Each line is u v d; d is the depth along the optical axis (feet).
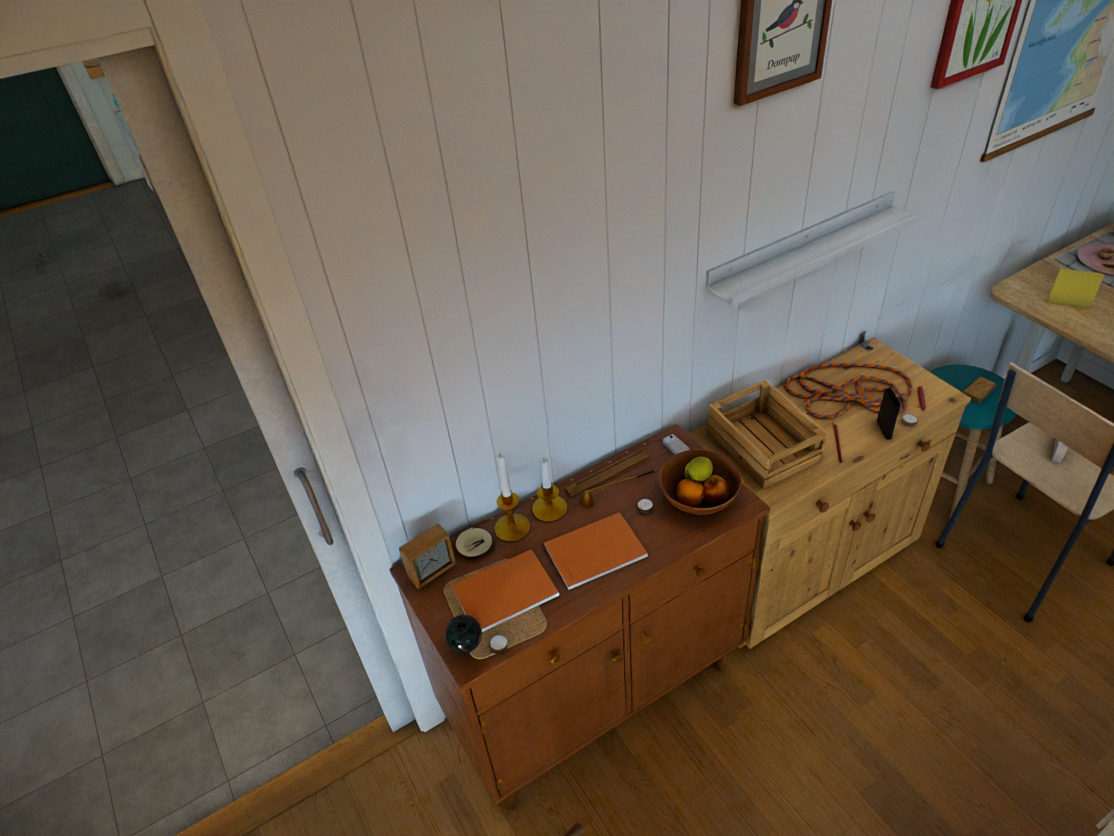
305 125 4.395
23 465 11.483
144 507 10.769
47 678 8.984
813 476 7.343
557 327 6.220
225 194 4.338
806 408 7.966
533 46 4.856
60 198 17.430
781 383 8.366
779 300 7.565
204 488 10.962
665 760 7.939
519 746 6.839
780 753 7.929
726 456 7.583
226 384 12.561
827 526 7.914
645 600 6.638
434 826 7.608
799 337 8.081
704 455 7.071
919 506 8.933
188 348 13.295
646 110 5.558
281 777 8.014
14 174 16.900
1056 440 8.563
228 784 8.008
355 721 8.409
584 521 6.848
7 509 10.879
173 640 9.246
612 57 5.188
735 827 7.458
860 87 6.581
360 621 7.066
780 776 7.770
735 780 7.764
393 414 5.818
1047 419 7.759
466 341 5.813
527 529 6.791
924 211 8.052
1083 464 8.459
